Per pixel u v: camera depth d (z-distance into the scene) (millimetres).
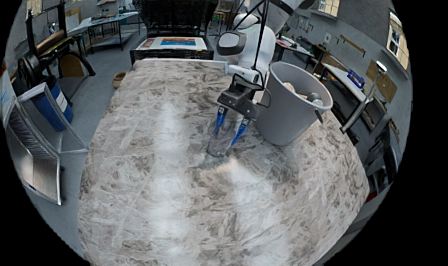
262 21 204
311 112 291
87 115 1214
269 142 452
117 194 232
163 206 245
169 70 772
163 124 466
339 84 1457
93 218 130
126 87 599
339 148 405
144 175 305
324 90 369
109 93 1602
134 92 579
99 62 2297
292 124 346
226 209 258
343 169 301
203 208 257
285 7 276
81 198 160
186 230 198
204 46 1719
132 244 119
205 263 111
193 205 261
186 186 304
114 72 2041
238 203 273
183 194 284
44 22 1654
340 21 2468
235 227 211
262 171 356
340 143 431
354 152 359
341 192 210
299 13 4598
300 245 101
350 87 877
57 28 2721
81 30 1989
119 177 276
